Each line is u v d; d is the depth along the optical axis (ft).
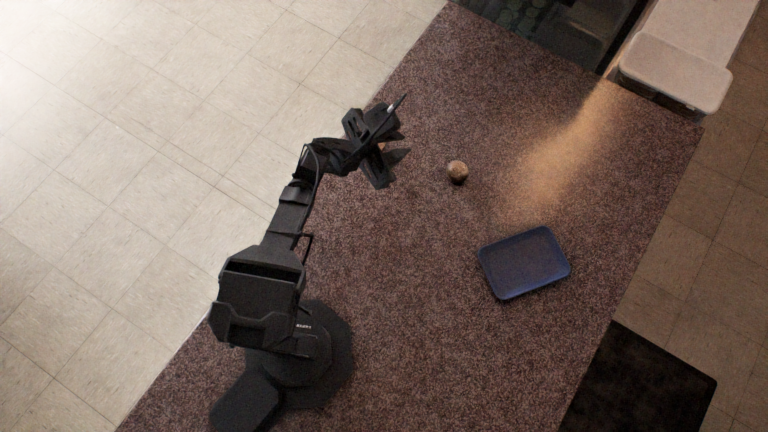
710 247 7.222
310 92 8.046
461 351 3.568
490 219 3.909
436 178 4.023
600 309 3.678
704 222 7.351
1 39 8.342
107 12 8.550
